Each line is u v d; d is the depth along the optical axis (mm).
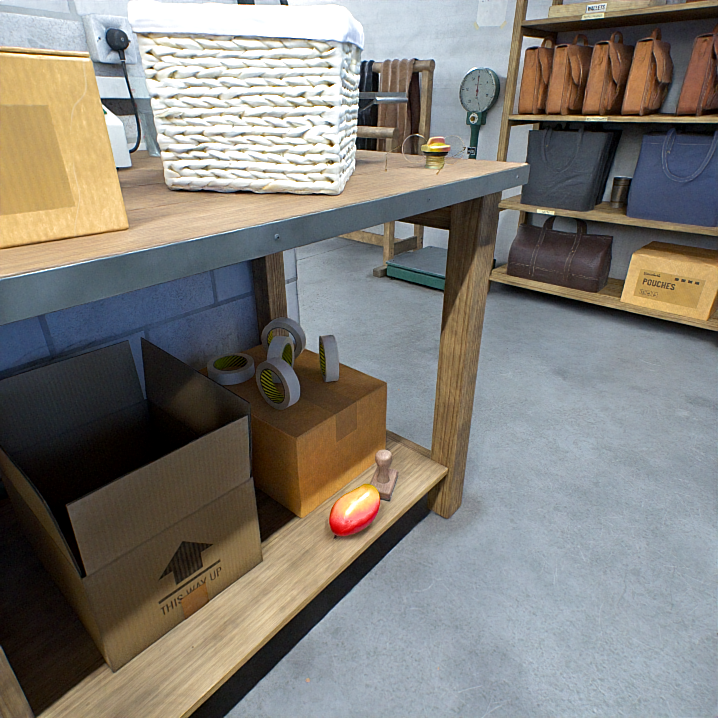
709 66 1986
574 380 2020
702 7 1919
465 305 1083
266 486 1187
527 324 2510
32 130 436
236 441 854
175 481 789
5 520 1137
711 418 1789
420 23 3041
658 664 1027
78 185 472
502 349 2265
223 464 855
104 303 1260
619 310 2669
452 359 1157
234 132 660
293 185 685
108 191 492
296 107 647
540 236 2731
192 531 864
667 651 1051
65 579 851
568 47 2247
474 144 2990
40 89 431
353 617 1109
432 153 917
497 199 1018
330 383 1225
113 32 1043
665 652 1049
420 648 1049
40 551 966
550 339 2357
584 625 1097
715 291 2226
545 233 2715
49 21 1019
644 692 980
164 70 636
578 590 1172
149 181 794
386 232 3103
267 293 1526
